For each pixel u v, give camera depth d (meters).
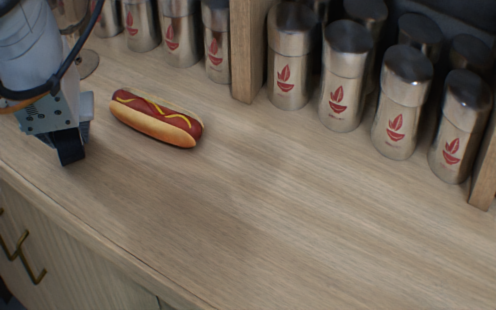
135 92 0.616
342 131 0.603
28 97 0.382
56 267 0.738
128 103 0.602
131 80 0.679
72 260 0.662
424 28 0.567
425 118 0.621
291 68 0.589
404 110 0.525
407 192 0.542
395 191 0.543
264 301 0.461
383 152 0.575
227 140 0.599
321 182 0.554
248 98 0.632
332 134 0.603
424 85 0.503
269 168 0.569
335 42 0.543
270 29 0.575
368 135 0.601
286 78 0.600
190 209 0.533
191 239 0.508
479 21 0.595
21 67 0.375
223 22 0.604
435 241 0.498
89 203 0.539
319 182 0.554
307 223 0.518
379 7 0.596
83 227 0.518
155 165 0.575
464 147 0.509
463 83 0.499
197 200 0.541
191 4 0.636
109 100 0.653
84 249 0.603
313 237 0.507
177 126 0.576
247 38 0.576
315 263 0.487
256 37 0.594
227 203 0.537
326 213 0.526
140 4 0.670
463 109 0.481
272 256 0.493
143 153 0.588
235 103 0.642
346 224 0.516
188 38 0.665
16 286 1.091
